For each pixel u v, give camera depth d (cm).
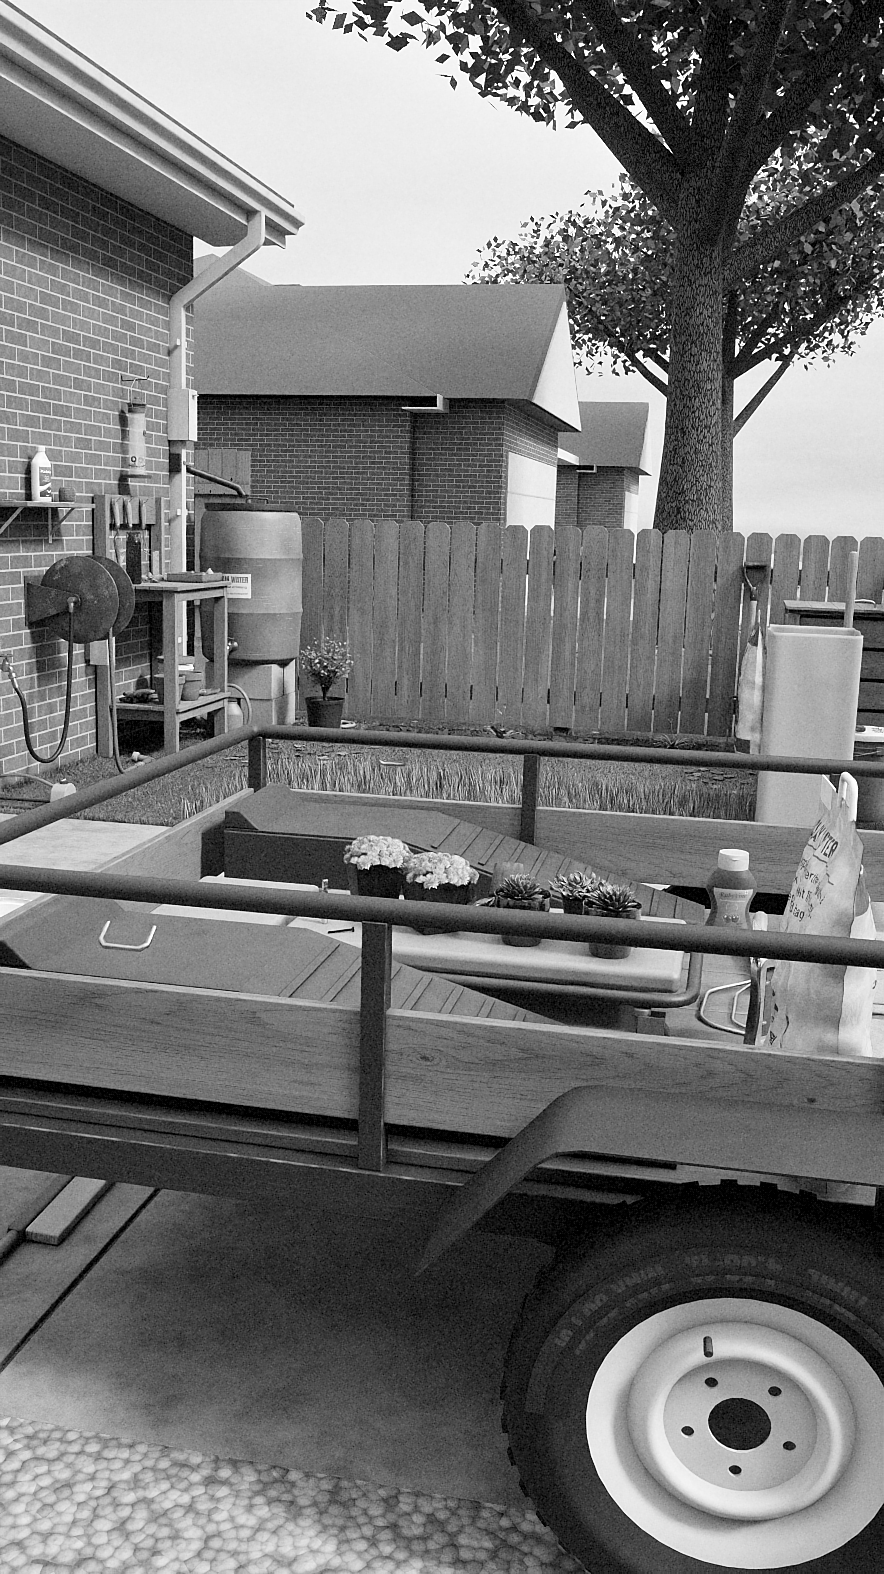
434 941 211.3
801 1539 145.0
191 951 183.9
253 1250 226.8
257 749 285.9
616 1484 148.0
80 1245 226.5
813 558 745.8
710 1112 146.9
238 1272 220.0
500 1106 158.2
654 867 273.4
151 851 237.6
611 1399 146.9
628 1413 148.0
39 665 617.1
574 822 275.1
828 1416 141.0
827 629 509.2
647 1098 150.1
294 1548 160.4
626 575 768.9
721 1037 203.3
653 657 774.2
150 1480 171.1
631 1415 147.5
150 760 660.7
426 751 721.1
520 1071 156.9
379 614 803.3
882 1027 207.5
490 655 793.8
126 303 675.9
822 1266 136.6
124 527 692.7
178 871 250.2
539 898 213.0
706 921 245.2
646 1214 143.0
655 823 271.7
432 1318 208.8
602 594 773.7
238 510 741.8
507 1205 159.2
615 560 768.7
